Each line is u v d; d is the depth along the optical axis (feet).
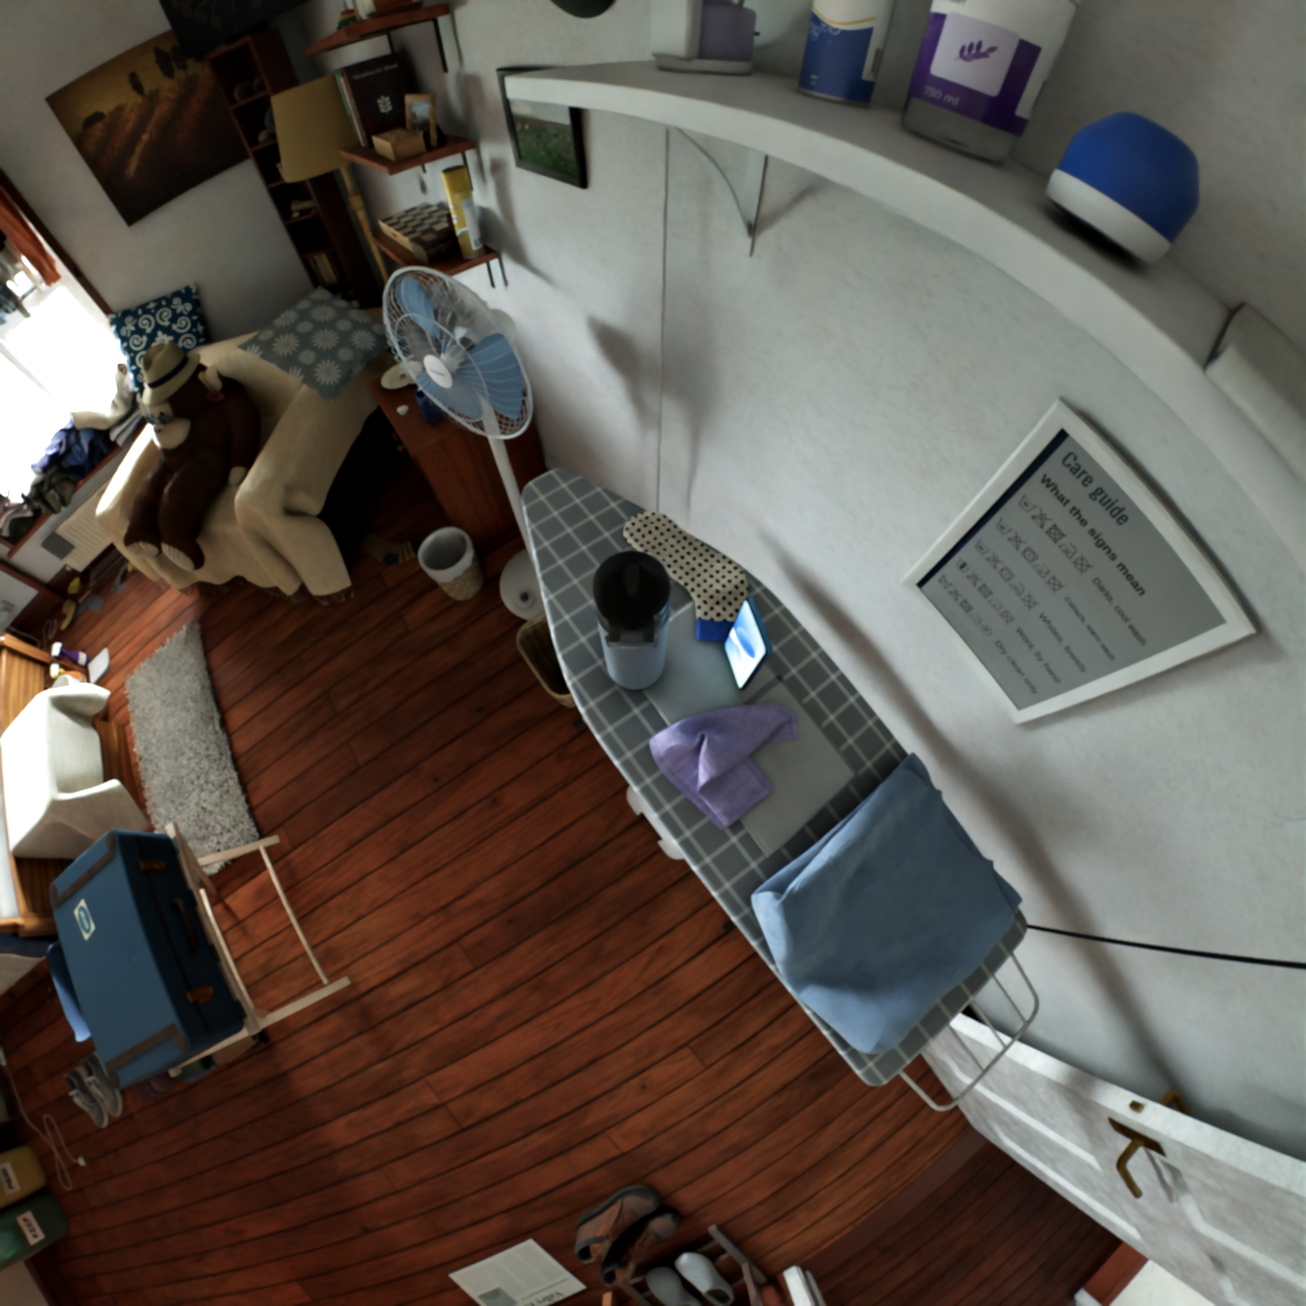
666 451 3.025
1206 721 0.903
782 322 1.593
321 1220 2.915
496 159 2.156
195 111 2.529
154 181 2.872
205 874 3.908
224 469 4.435
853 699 2.255
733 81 0.700
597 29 1.030
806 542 2.380
